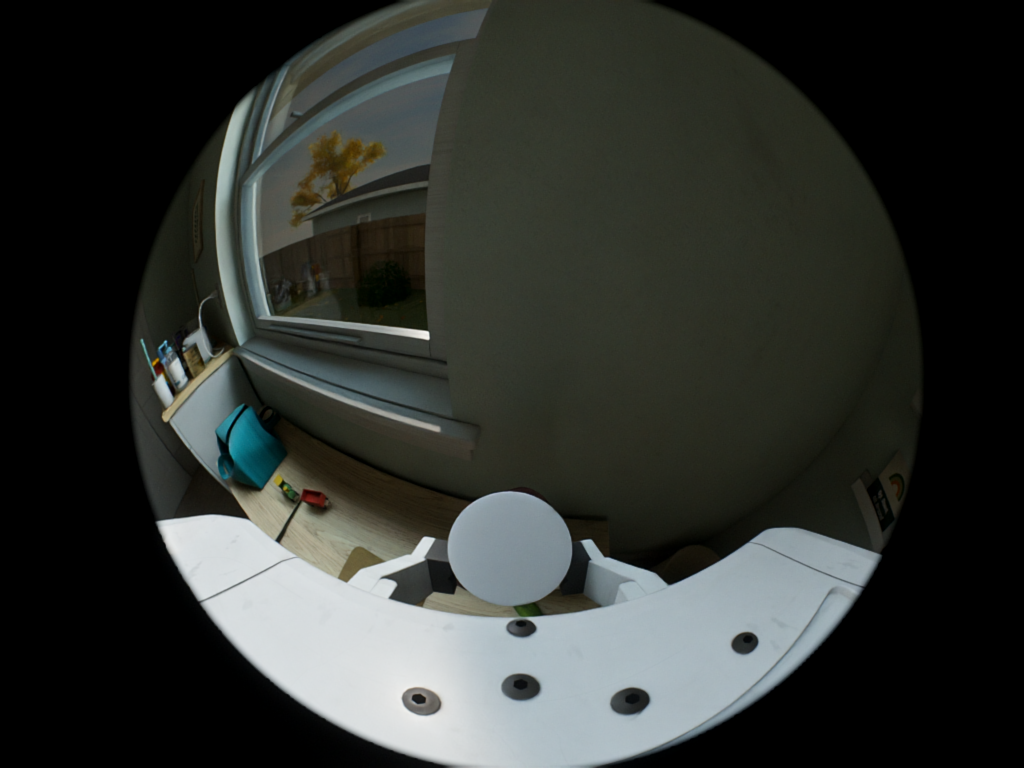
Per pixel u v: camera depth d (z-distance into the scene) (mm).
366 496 414
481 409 305
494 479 418
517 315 221
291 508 297
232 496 414
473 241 182
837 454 200
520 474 392
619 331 215
